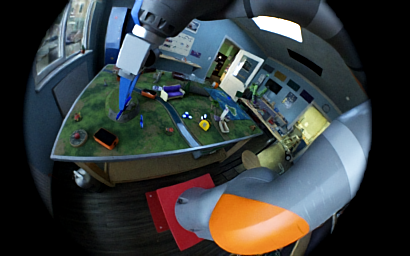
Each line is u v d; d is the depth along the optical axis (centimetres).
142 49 11.3
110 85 60.9
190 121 70.4
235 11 10.9
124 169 78.6
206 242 64.2
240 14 10.8
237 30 222.0
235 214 11.1
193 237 27.3
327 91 138.8
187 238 26.3
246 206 11.0
